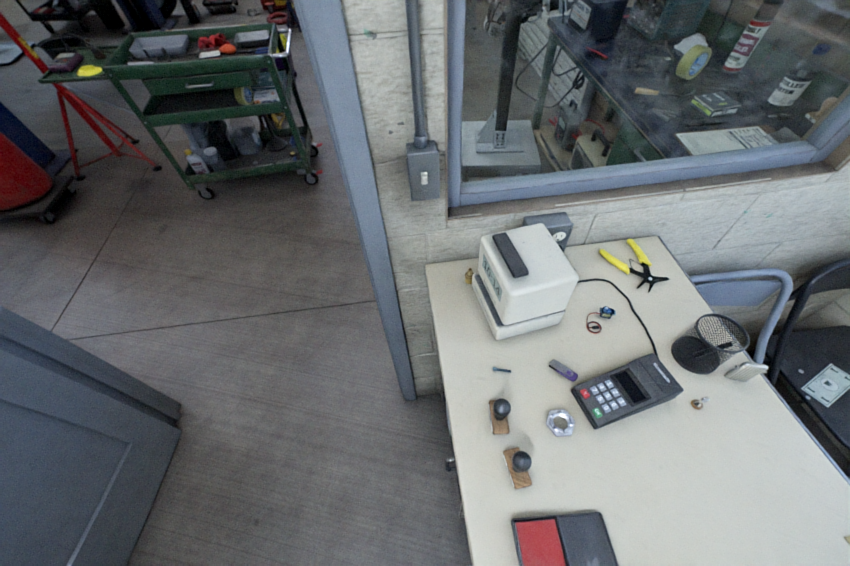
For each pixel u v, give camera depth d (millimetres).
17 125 2731
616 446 654
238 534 1383
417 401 1657
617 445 655
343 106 593
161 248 2319
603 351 765
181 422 1646
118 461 1326
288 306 2006
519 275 659
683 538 573
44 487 1101
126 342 1912
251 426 1620
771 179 869
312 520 1397
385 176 725
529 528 575
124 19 4838
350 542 1350
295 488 1465
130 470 1356
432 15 523
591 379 695
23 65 4014
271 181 2695
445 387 734
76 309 2055
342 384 1721
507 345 783
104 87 3702
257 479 1491
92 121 2648
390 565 1305
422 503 1414
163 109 2206
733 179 876
